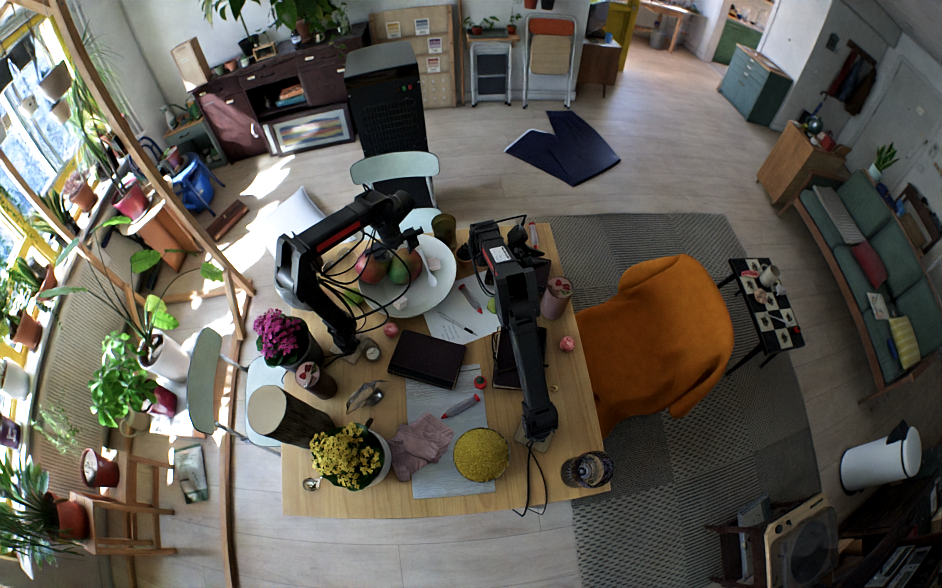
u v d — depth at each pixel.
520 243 0.928
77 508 0.701
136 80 1.633
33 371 0.845
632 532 1.375
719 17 3.177
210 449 1.536
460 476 0.864
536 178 2.418
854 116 2.509
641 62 3.602
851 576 0.630
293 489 0.831
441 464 0.879
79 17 0.694
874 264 1.493
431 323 1.069
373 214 0.778
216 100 2.047
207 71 1.807
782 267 2.093
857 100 2.208
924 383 1.510
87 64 0.502
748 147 2.820
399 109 1.408
